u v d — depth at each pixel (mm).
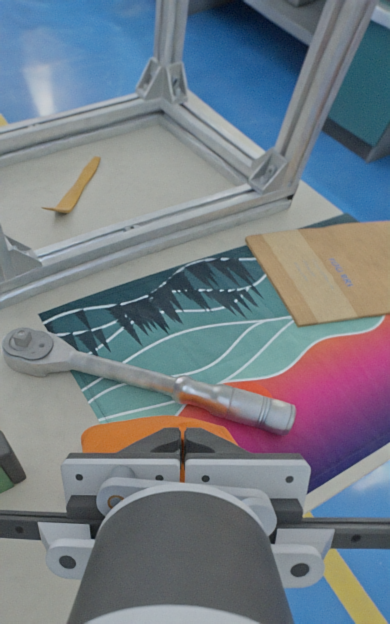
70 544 116
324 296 368
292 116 364
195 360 335
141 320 354
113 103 497
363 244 408
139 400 316
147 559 77
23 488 283
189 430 193
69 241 362
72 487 137
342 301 366
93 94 2148
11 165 479
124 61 2333
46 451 296
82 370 312
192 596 66
